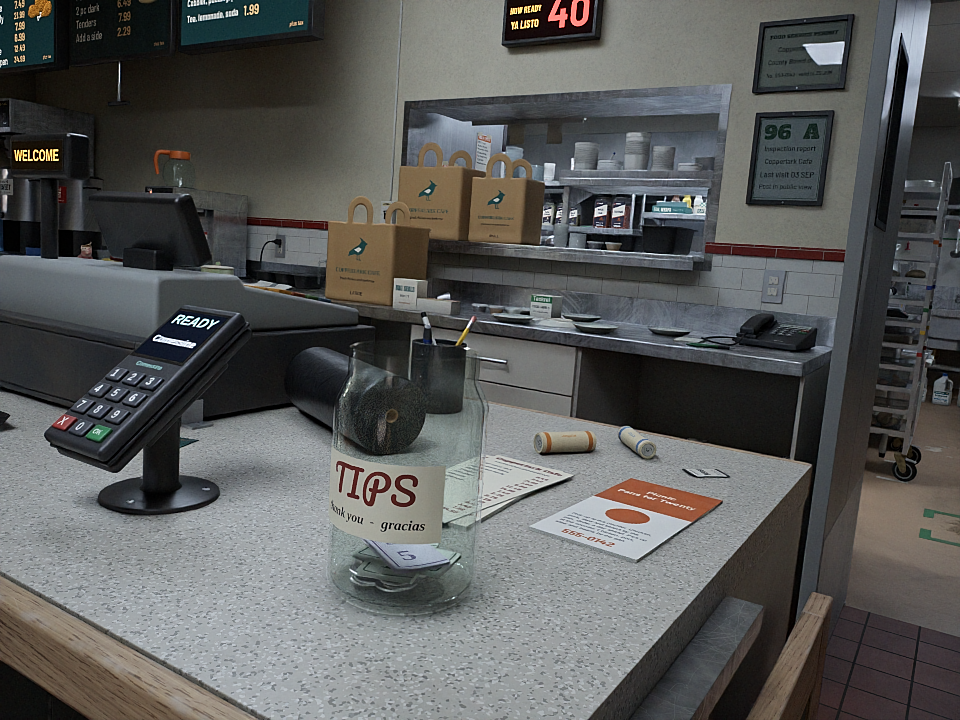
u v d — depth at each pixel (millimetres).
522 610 510
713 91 2742
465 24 3279
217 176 4199
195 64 4229
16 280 1052
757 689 831
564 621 499
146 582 511
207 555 560
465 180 3266
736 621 588
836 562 2238
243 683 404
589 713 400
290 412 1037
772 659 892
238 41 3271
